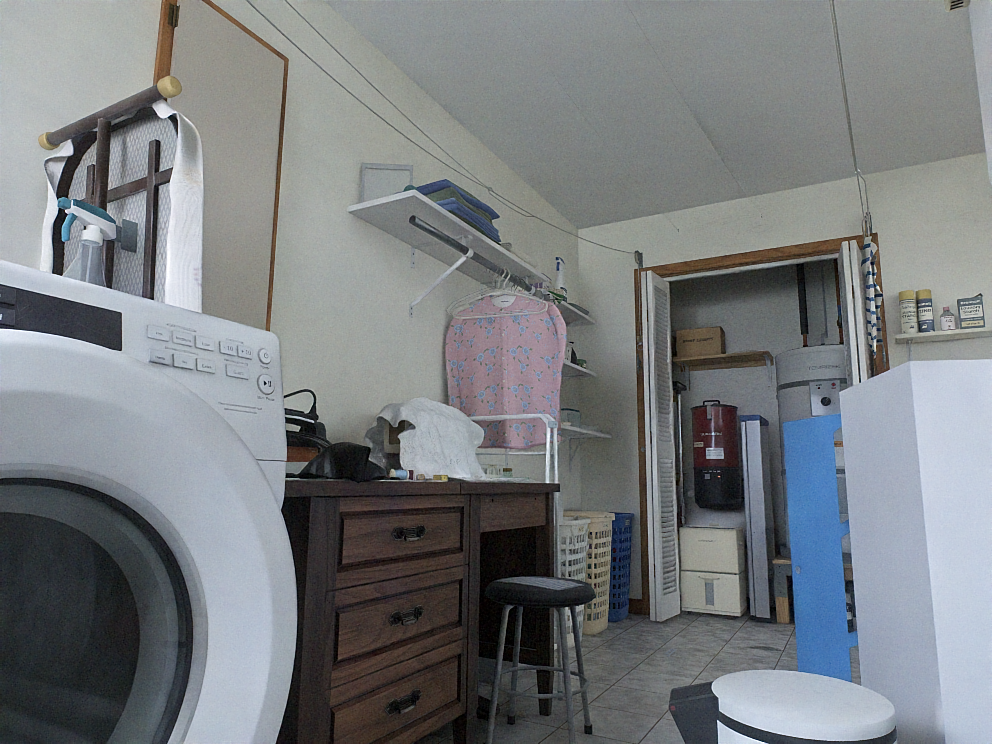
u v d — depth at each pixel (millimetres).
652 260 4098
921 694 1292
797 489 1975
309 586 1247
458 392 2814
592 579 3286
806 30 2446
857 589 1647
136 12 1689
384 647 1441
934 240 3366
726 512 4461
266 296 1954
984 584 1225
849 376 3414
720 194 3834
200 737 738
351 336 2326
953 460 1269
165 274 1217
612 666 2713
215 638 768
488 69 2700
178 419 713
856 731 894
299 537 1265
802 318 4047
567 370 3602
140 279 1254
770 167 3502
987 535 1237
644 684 2474
